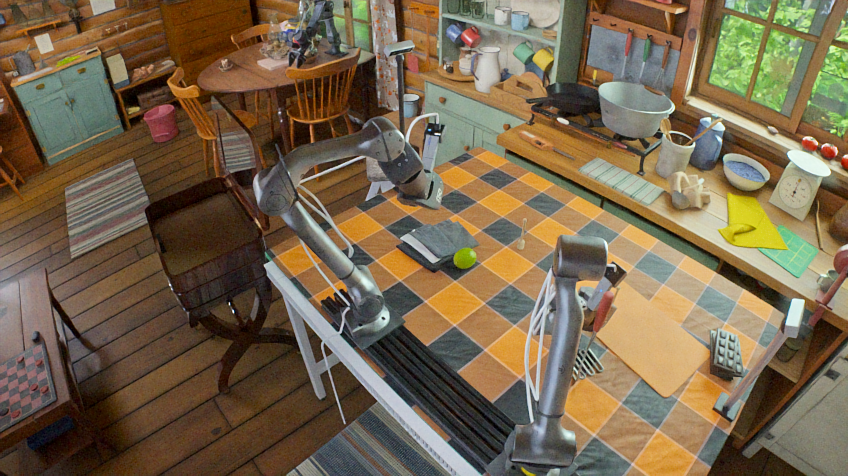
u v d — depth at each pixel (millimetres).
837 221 1324
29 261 2562
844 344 1139
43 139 3479
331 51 3234
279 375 1994
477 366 1060
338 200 3064
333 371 2020
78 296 2328
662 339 1095
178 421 1770
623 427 915
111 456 1595
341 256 961
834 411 1197
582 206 1552
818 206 1432
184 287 1471
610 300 894
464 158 1804
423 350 1068
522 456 734
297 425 1799
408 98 3088
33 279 1792
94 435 1496
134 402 1822
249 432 1759
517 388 1009
